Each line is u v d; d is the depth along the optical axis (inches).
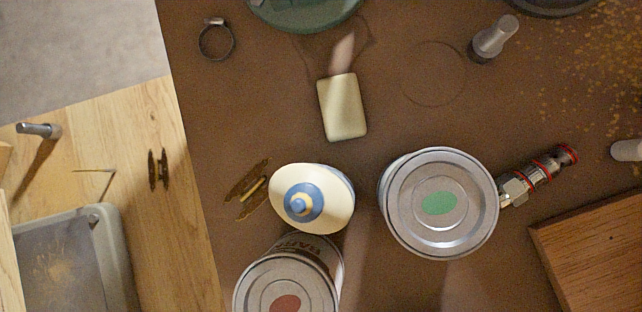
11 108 56.51
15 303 11.82
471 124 13.74
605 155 13.10
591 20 13.43
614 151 12.86
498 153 13.55
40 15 56.87
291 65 14.74
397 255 13.78
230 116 14.93
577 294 12.26
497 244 13.37
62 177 23.50
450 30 14.05
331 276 10.77
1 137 24.23
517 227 13.32
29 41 56.83
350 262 13.98
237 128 14.87
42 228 21.76
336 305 10.10
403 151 13.99
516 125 13.54
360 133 13.56
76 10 56.14
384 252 13.85
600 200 13.03
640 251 12.10
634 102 13.09
